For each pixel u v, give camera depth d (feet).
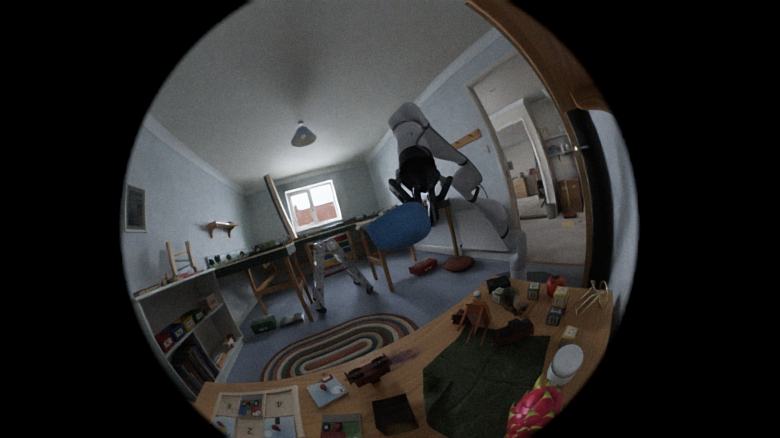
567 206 6.093
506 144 17.337
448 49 3.264
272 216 11.737
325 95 4.898
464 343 1.065
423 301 4.842
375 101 6.180
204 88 1.722
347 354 3.221
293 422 0.487
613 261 0.579
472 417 0.407
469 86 4.187
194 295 2.941
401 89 5.610
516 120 7.291
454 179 1.826
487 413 0.386
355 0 1.273
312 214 13.476
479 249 6.096
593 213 1.867
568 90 0.223
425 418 0.520
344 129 7.976
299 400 0.736
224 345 2.815
